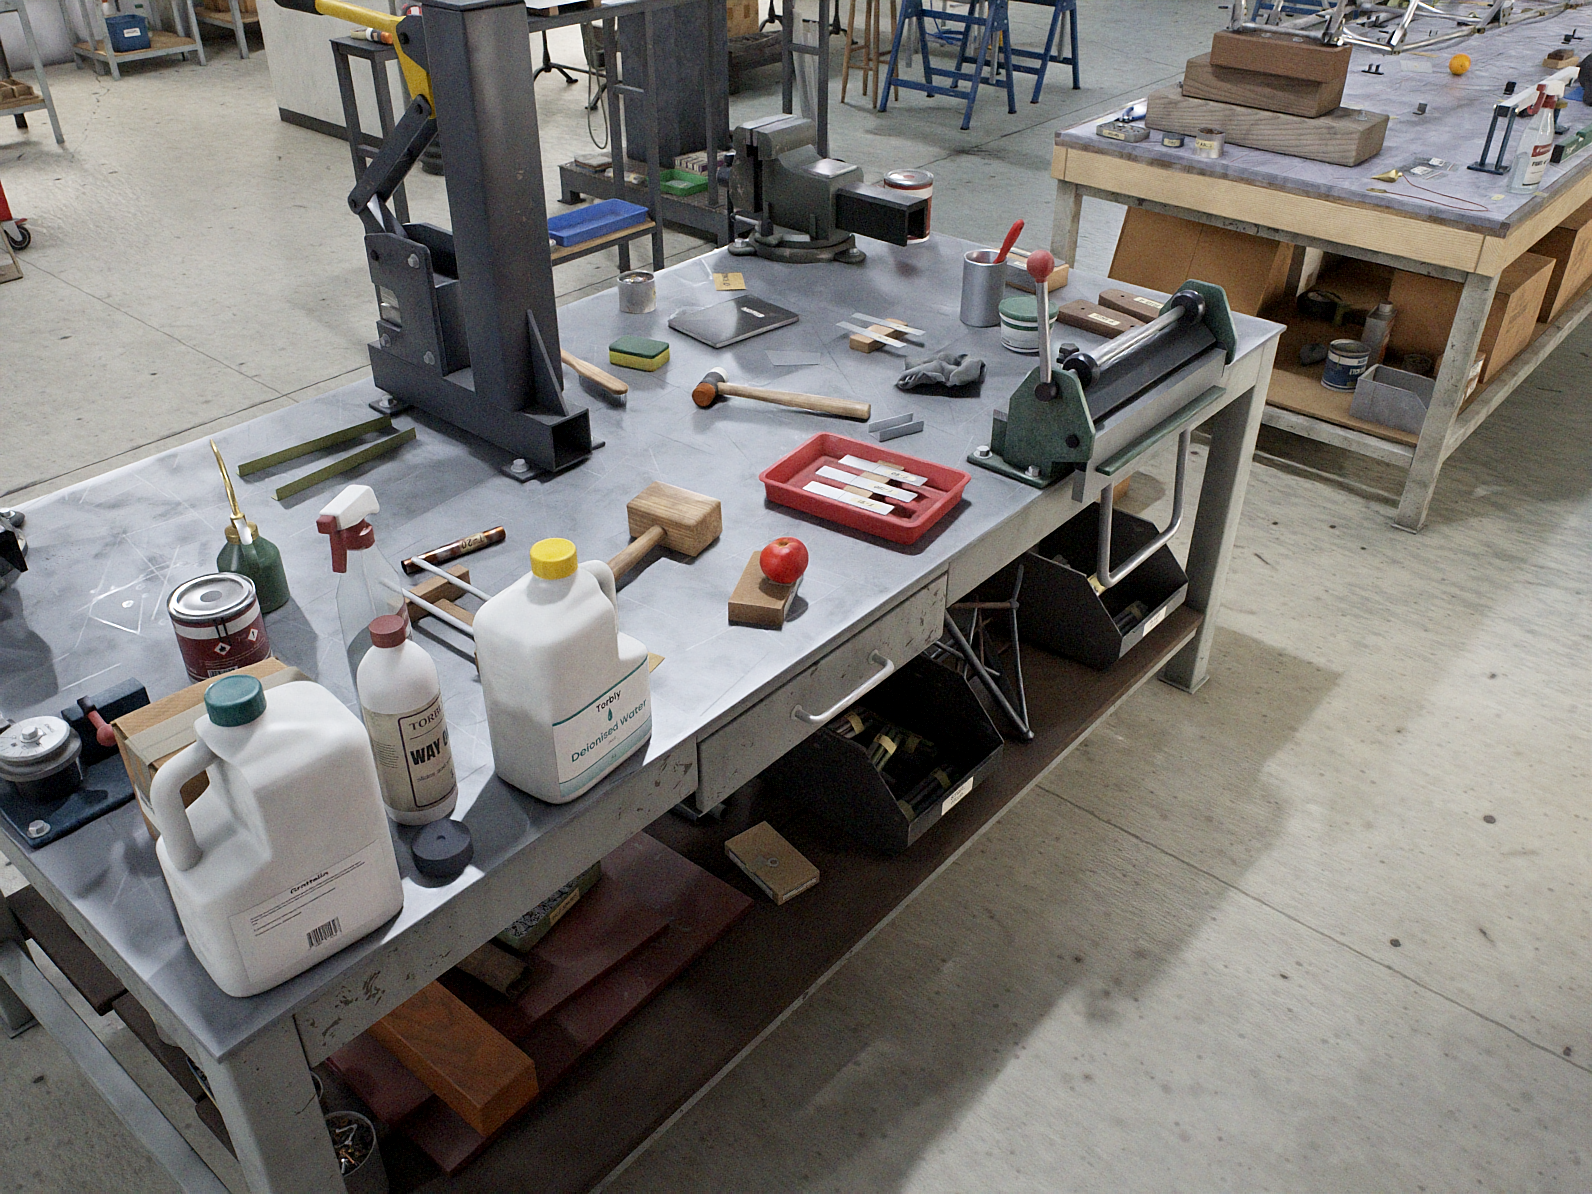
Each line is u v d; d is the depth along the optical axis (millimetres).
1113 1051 2183
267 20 6768
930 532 1908
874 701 2540
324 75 6637
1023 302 2452
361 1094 1826
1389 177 3327
